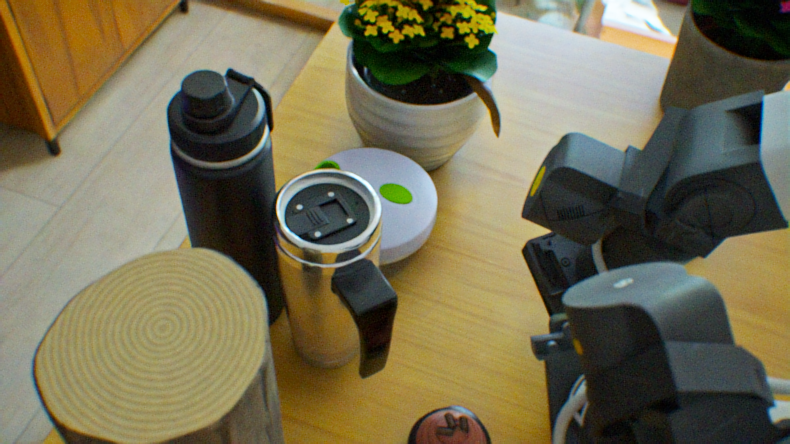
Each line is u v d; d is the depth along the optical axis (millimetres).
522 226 811
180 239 1704
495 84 945
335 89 921
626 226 522
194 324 381
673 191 484
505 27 1015
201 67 2052
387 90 802
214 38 2128
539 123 908
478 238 797
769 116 468
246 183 559
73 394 354
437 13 718
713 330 330
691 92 872
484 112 805
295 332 661
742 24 789
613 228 540
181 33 2132
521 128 901
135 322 379
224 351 373
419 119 749
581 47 1000
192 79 518
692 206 478
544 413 682
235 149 533
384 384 689
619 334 341
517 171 858
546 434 670
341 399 678
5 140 1850
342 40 977
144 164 1831
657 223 512
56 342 370
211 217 579
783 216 471
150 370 364
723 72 827
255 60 2083
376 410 673
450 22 705
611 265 577
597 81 960
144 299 387
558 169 522
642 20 2068
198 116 518
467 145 878
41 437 1412
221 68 2055
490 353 715
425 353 711
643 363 328
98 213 1734
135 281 394
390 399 681
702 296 330
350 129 882
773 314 762
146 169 1822
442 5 724
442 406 680
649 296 335
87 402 352
